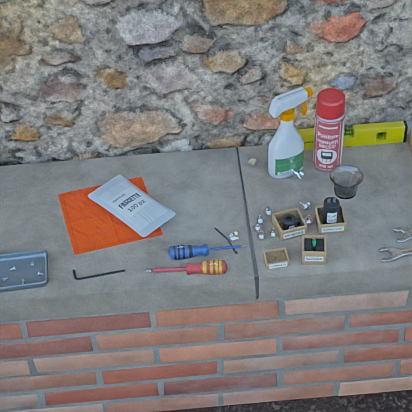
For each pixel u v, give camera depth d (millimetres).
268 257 2110
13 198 2272
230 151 2358
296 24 2162
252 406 2442
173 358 2287
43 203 2257
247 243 2149
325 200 2136
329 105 2156
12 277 2099
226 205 2231
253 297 2116
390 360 2365
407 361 2369
